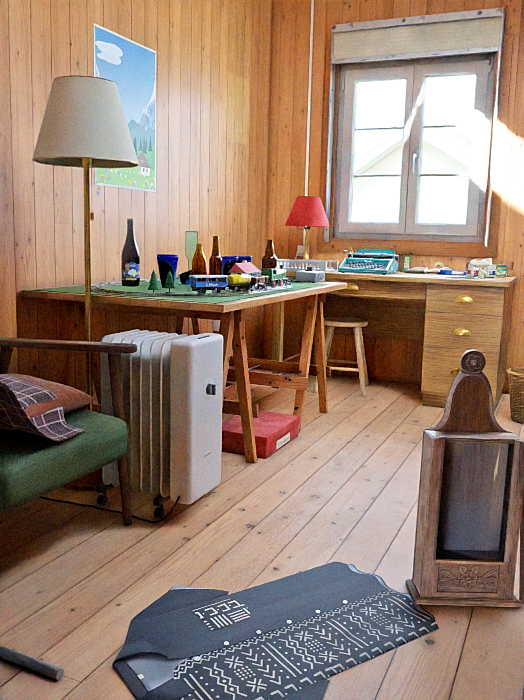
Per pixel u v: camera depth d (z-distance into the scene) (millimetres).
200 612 1702
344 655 1544
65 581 1852
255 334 4811
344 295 4003
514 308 4186
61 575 1884
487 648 1592
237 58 4185
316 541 2140
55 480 1810
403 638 1617
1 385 1633
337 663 1516
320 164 4579
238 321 2547
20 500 1700
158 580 1872
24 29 2580
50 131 2291
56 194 2829
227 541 2123
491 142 4092
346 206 4544
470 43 4007
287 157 4670
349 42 4305
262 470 2777
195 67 3743
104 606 1736
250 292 2738
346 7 4361
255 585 1860
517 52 3979
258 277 2781
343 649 1568
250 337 4737
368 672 1495
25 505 2356
